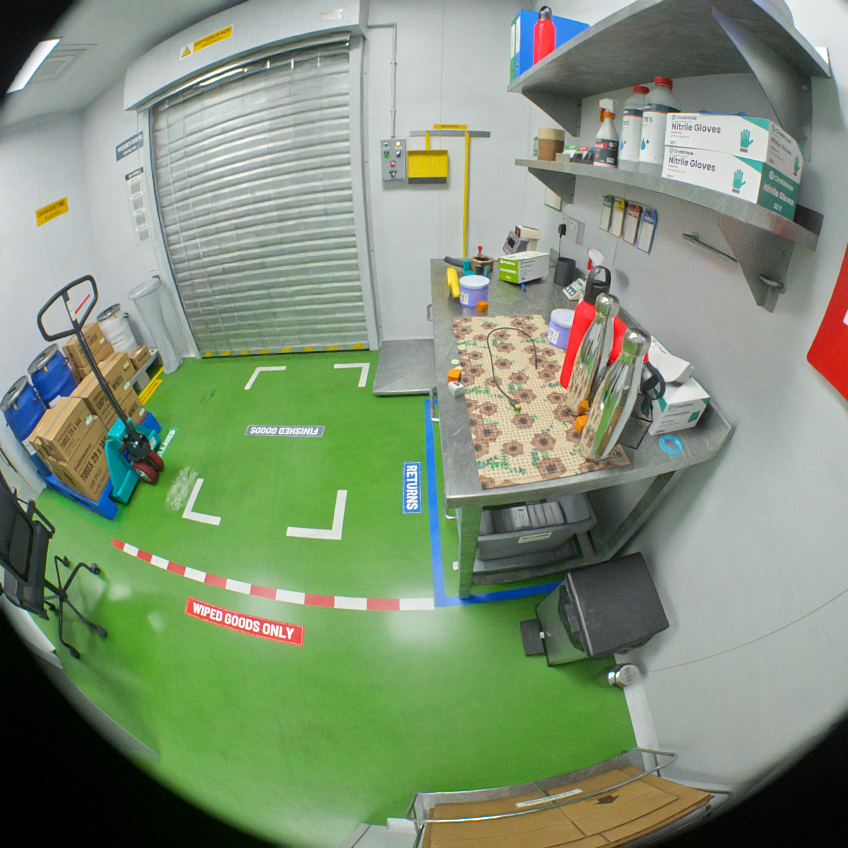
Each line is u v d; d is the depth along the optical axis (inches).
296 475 57.01
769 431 17.27
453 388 26.88
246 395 75.47
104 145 41.44
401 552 46.18
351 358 91.44
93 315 62.47
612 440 19.52
